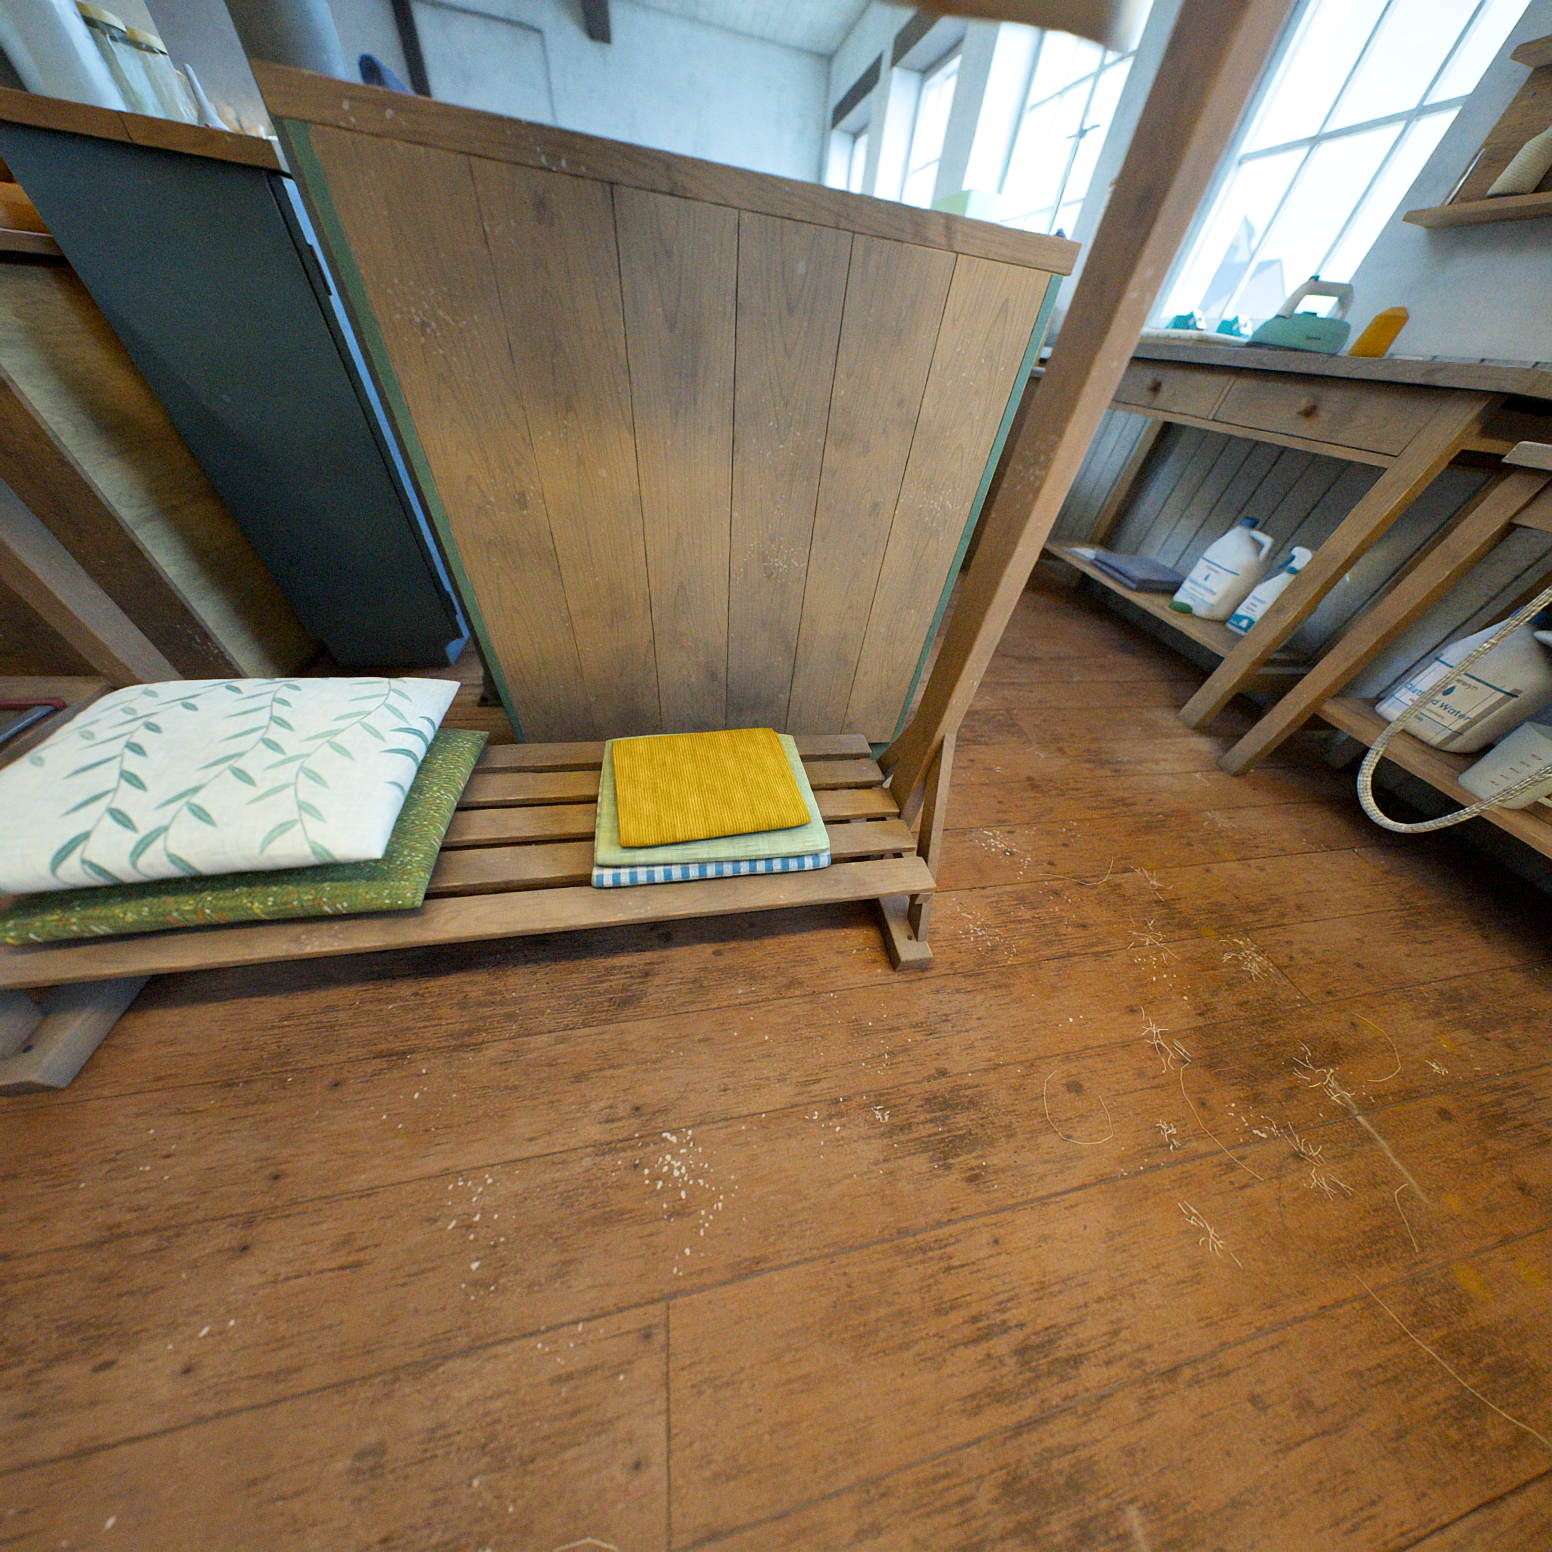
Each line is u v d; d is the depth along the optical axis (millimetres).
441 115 455
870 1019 764
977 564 578
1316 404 1194
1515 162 1087
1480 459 1110
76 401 805
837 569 838
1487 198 1171
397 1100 624
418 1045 671
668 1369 490
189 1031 653
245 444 941
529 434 635
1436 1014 884
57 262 790
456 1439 446
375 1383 464
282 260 793
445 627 1256
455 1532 413
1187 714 1536
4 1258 494
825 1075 700
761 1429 469
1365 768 1053
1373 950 974
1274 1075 771
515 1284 520
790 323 602
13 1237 505
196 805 464
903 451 726
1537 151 1062
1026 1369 516
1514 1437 519
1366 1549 457
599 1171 595
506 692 891
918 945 818
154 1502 408
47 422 766
